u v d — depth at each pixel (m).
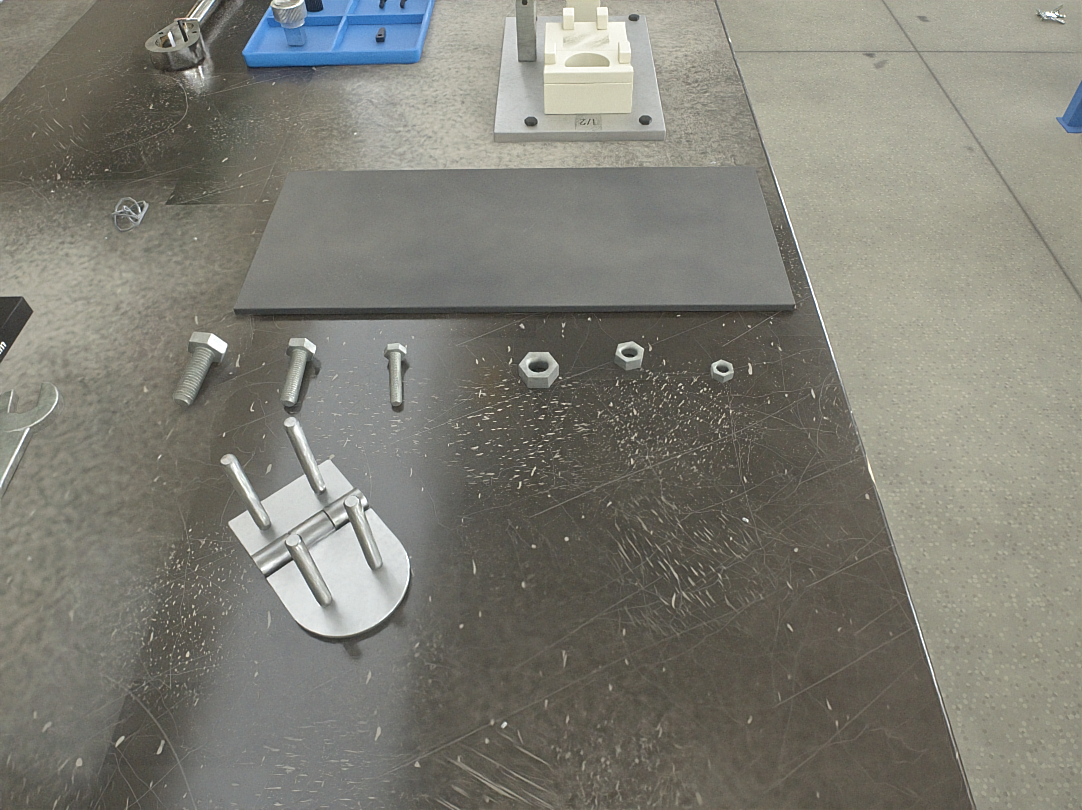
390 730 0.269
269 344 0.395
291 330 0.402
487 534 0.320
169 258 0.443
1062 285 1.672
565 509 0.327
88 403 0.371
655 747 0.264
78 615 0.299
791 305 0.401
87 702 0.276
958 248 1.759
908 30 2.497
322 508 0.324
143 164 0.509
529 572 0.308
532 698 0.275
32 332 0.404
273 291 0.414
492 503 0.330
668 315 0.404
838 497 0.329
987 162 1.988
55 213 0.475
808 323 0.398
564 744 0.265
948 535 1.272
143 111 0.555
